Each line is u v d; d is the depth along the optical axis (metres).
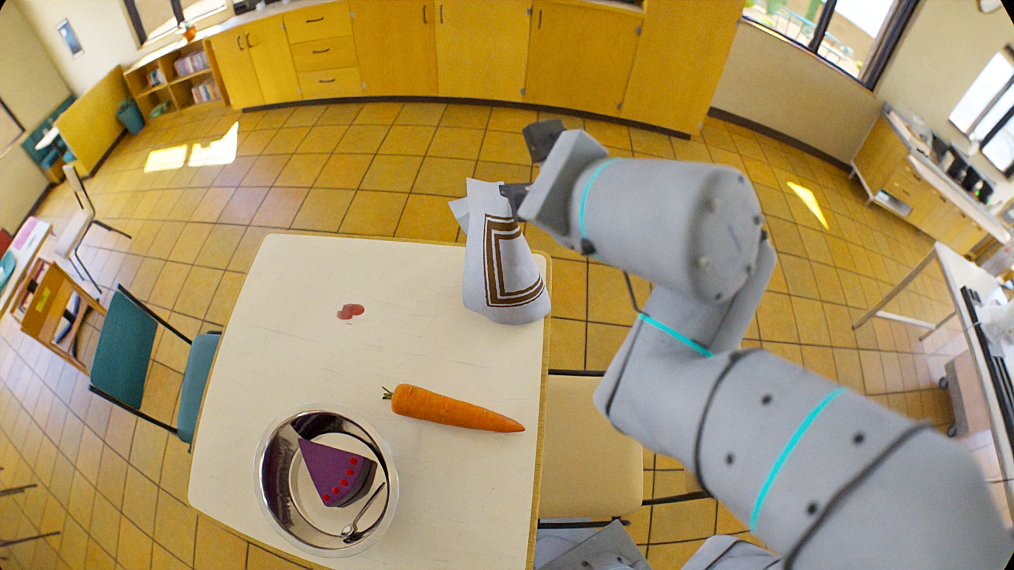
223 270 1.721
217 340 1.052
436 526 0.589
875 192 2.153
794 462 0.135
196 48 2.272
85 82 2.129
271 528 0.543
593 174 0.315
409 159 2.162
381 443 0.584
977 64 0.909
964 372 1.122
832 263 1.943
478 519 0.600
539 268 0.880
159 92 2.625
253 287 0.821
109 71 1.994
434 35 1.960
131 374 0.733
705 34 1.655
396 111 2.438
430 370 0.746
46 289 0.818
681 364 0.273
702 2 1.482
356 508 0.590
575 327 1.645
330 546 0.489
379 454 0.605
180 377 1.385
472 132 2.312
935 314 1.775
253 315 0.783
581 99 2.252
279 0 1.906
